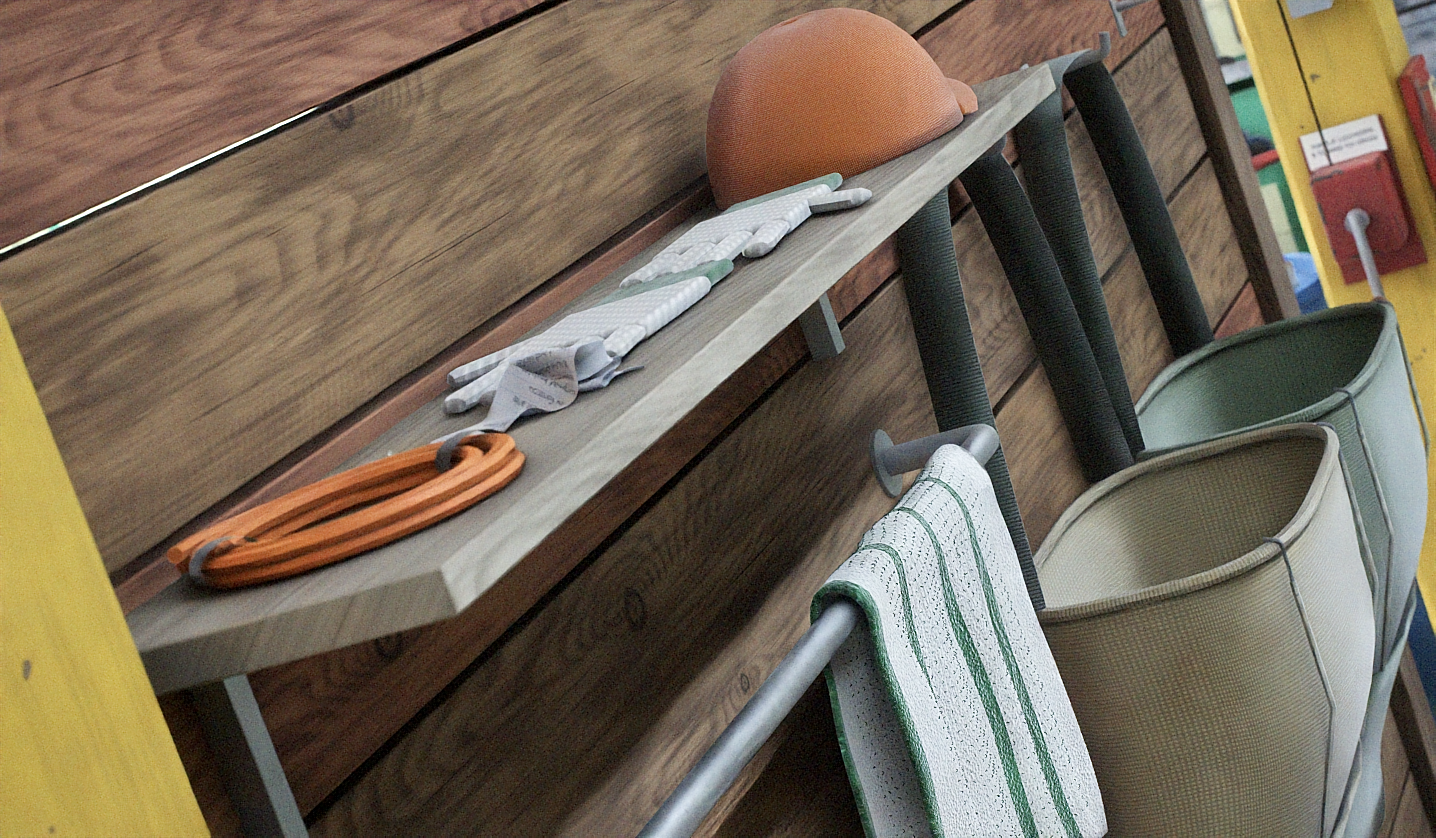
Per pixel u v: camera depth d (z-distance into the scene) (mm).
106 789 1307
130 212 1585
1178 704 2559
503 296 1941
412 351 1816
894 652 2070
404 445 1689
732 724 1866
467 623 1791
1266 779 2561
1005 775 2217
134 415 1541
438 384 1835
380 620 1354
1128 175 3276
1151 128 3527
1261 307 3779
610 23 2205
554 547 1915
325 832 1599
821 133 2141
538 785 1817
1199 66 3726
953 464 2306
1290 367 3330
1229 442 2911
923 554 2173
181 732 1507
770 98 2159
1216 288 3607
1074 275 2986
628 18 2237
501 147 1994
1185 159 3634
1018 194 2827
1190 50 3724
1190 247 3546
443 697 1752
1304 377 3327
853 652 2119
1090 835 2316
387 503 1433
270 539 1521
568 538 1935
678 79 2292
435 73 1937
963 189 2841
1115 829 2631
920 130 2165
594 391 1643
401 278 1827
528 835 1791
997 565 2305
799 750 2173
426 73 1926
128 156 1597
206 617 1411
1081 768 2358
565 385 1639
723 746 1832
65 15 1579
